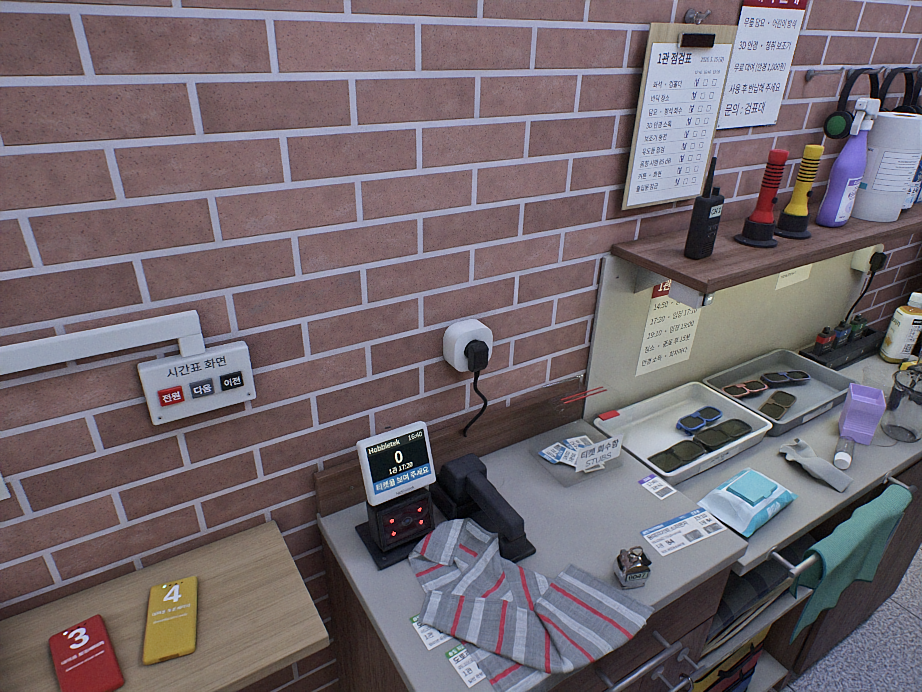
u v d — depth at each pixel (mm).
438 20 824
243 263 821
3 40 599
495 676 815
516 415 1232
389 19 789
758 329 1637
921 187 1533
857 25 1326
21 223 670
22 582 843
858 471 1315
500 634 865
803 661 1722
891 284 2016
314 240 862
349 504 1088
